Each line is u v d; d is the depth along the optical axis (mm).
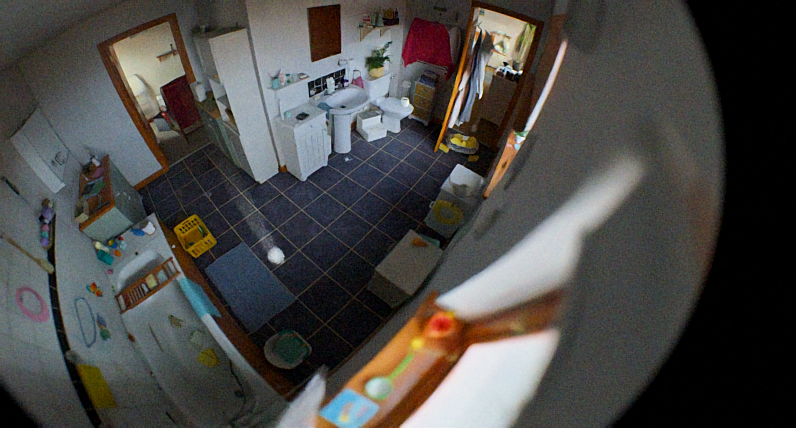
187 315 1452
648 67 80
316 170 2860
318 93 2576
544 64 1008
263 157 2547
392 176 2732
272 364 1305
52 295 561
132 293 1241
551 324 257
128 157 2425
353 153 3054
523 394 93
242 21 1623
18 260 436
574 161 286
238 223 2340
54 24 680
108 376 499
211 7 1832
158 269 1402
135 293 1370
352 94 2737
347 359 1311
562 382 67
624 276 83
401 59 3110
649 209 82
